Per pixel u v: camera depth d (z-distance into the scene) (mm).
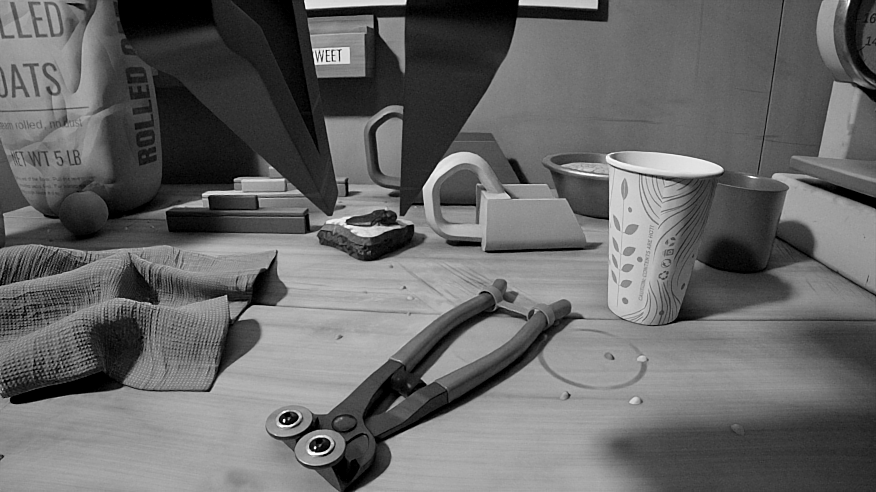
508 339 301
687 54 634
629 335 303
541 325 296
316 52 613
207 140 728
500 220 431
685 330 307
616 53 643
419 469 197
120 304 251
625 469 194
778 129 657
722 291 365
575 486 186
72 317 234
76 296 289
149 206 605
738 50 625
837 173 380
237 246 457
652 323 313
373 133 605
